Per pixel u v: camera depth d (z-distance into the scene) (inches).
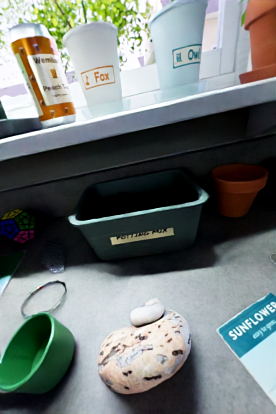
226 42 14.60
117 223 9.10
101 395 5.93
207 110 8.12
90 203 12.62
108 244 10.10
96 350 7.10
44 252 13.12
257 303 7.32
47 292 10.09
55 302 9.42
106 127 8.27
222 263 9.46
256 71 9.44
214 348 6.42
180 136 15.12
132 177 13.30
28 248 14.31
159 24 8.24
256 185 10.48
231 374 5.75
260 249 9.76
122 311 8.27
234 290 8.09
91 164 16.00
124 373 4.82
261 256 9.36
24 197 16.54
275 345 6.07
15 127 9.31
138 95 16.05
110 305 8.65
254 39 9.44
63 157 15.51
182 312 7.71
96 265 11.17
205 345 6.54
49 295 9.89
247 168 12.57
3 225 13.94
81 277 10.56
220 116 14.45
